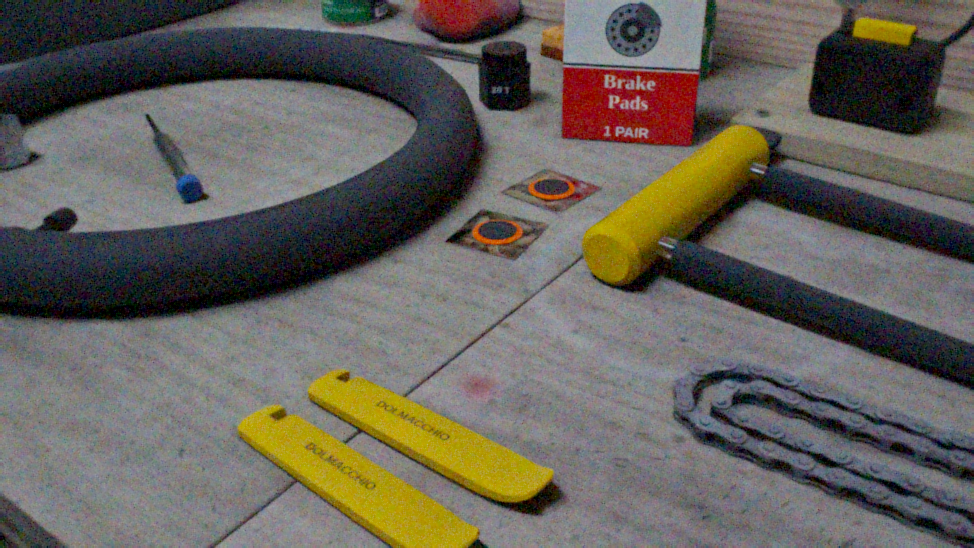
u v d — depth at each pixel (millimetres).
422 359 408
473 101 669
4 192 556
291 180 563
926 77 538
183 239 431
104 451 361
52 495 341
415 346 416
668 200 465
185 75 708
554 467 349
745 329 423
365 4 822
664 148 594
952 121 577
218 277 435
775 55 718
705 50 686
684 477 343
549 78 707
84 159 595
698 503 332
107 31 795
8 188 561
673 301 443
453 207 530
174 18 845
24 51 742
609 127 598
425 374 399
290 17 857
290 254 446
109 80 681
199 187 537
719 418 368
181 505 336
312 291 456
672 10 552
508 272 468
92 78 671
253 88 700
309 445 350
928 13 640
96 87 678
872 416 361
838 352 407
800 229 501
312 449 349
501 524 325
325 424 372
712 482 341
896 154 537
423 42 787
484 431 367
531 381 393
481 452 345
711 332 421
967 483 338
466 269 472
